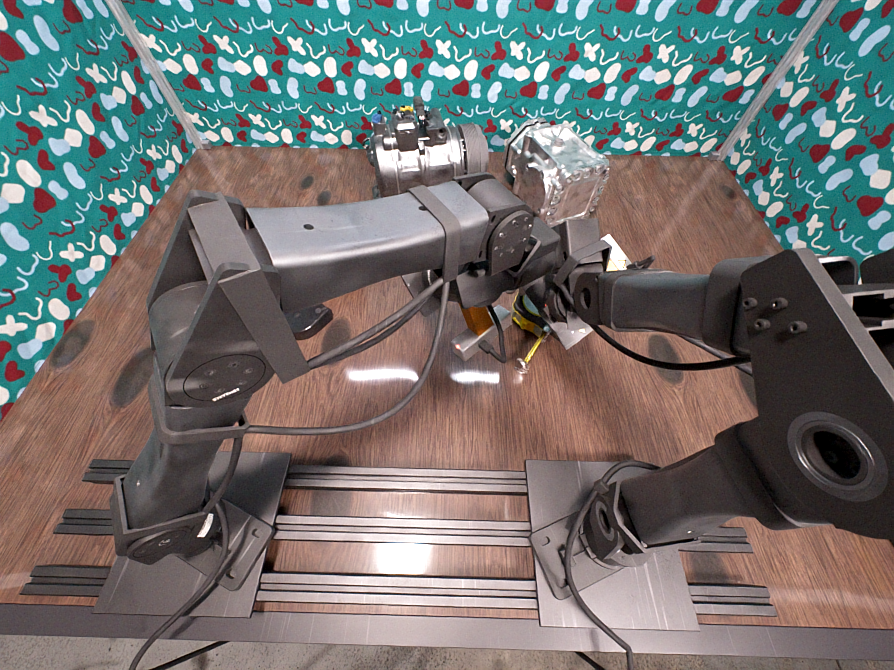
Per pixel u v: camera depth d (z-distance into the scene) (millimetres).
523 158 807
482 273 350
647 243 807
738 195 904
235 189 898
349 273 240
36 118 610
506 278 391
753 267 180
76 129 675
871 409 137
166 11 751
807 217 748
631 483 334
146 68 825
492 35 773
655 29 757
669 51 790
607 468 507
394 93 876
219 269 180
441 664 972
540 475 501
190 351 203
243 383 250
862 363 139
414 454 550
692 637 438
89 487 521
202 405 242
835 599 457
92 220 710
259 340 221
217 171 938
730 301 203
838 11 698
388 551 481
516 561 476
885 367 136
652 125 927
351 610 447
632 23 750
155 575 435
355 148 1000
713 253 791
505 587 436
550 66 820
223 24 768
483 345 457
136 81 800
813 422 159
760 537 494
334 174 936
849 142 673
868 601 456
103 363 630
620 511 363
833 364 149
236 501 480
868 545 490
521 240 329
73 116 670
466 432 570
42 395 597
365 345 345
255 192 892
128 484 334
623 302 313
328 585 437
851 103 671
